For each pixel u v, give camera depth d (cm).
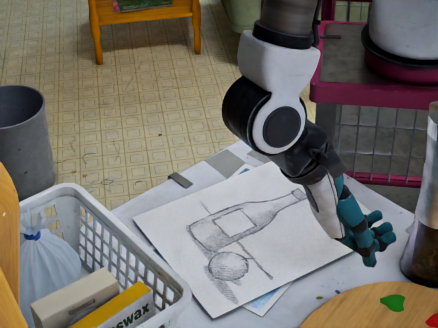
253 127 77.4
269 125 77.2
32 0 346.1
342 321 95.2
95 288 84.4
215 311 97.1
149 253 89.9
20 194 228.3
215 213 112.4
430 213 94.7
